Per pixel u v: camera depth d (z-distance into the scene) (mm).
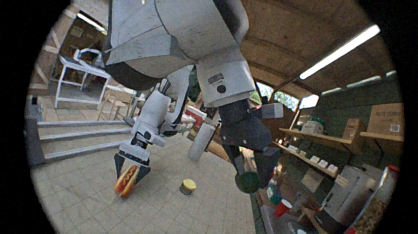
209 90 172
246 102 185
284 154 2069
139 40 82
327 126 1176
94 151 356
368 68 515
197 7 67
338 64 782
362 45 399
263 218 551
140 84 129
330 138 812
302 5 470
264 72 1868
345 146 668
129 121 767
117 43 86
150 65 108
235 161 249
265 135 164
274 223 486
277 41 1008
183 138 1161
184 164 719
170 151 779
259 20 825
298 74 1176
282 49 1065
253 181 193
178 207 387
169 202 388
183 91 503
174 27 79
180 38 88
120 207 252
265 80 2175
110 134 531
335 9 334
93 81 3640
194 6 67
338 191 404
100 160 350
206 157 1008
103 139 463
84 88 2705
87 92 2626
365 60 444
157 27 77
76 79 2392
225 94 162
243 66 162
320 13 442
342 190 382
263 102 219
